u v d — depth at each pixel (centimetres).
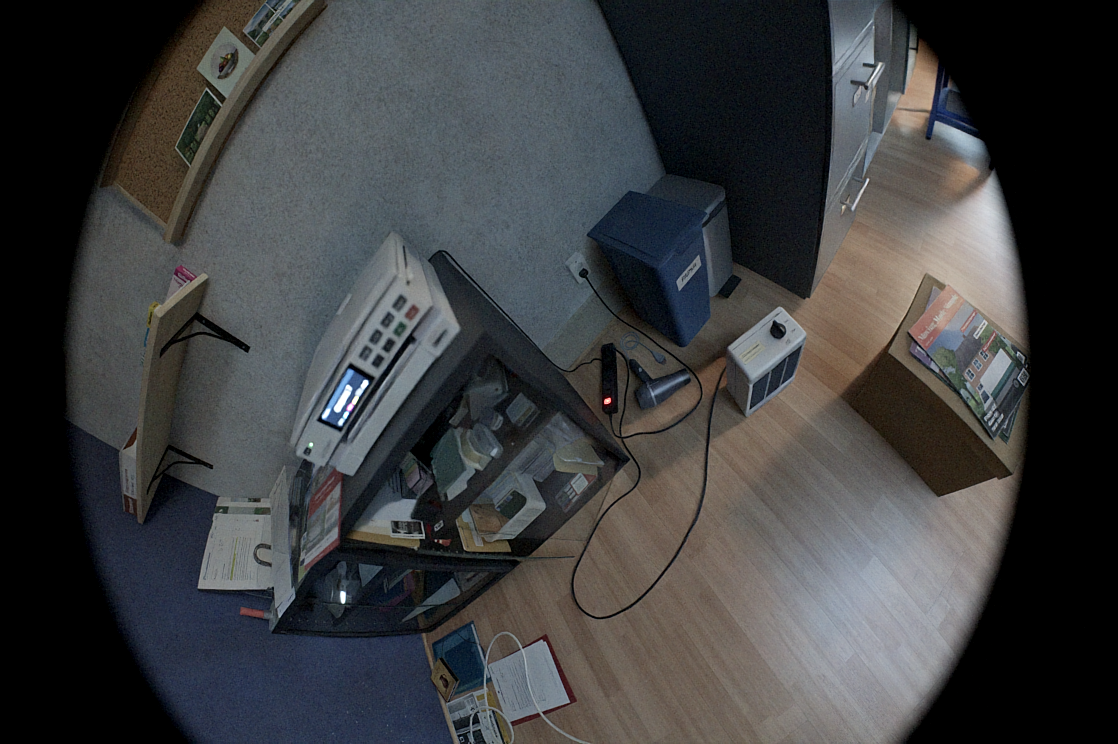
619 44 59.7
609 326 120.9
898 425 41.1
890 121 63.9
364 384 41.5
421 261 60.1
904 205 56.2
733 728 40.9
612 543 84.3
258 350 60.1
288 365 67.4
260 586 58.4
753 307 87.1
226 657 39.1
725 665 50.7
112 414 33.4
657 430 91.8
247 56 25.1
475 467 65.8
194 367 49.4
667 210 71.3
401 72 46.1
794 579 50.8
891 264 57.3
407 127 54.2
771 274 83.7
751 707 41.5
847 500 49.7
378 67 43.0
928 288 32.2
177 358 42.0
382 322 38.2
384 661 82.9
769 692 41.0
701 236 69.1
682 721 48.5
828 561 47.2
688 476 79.9
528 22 50.1
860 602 37.6
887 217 60.8
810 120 36.9
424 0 38.0
